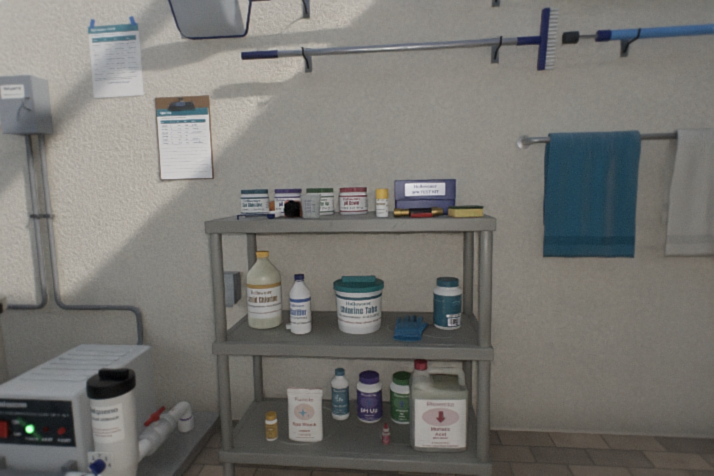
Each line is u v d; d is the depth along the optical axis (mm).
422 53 1606
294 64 1659
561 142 1493
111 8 1708
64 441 1300
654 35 1452
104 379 1248
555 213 1524
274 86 1677
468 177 1641
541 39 1486
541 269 1652
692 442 1636
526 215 1635
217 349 1398
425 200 1421
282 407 1724
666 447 1609
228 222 1344
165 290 1824
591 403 1692
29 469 1325
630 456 1561
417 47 1534
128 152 1770
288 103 1679
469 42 1512
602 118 1567
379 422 1601
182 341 1843
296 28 1643
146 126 1749
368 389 1575
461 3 1572
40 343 1916
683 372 1642
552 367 1692
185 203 1770
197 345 1838
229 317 1808
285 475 1496
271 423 1486
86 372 1415
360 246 1715
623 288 1629
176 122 1727
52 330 1902
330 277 1743
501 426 1741
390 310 1733
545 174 1565
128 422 1262
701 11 1494
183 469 1509
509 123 1603
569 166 1502
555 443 1647
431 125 1633
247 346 1386
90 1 1713
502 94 1593
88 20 1723
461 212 1300
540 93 1579
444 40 1592
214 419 1774
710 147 1444
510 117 1600
